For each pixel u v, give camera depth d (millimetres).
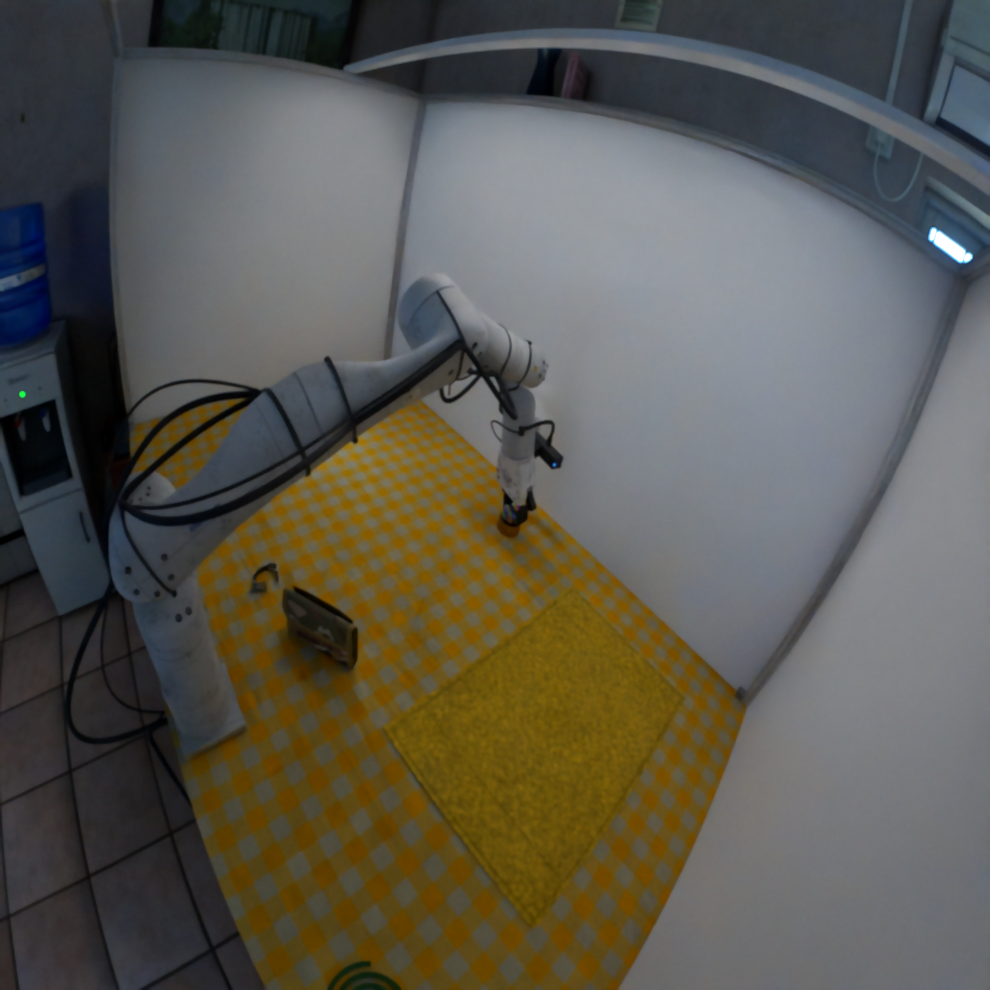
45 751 805
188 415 1045
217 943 734
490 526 1049
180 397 1030
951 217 573
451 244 1192
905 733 207
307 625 635
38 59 515
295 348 1265
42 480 942
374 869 455
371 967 365
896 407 503
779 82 329
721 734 740
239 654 612
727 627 831
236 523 390
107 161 902
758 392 693
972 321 311
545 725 681
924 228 647
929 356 437
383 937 396
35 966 399
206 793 441
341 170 1080
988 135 356
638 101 1064
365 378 427
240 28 1004
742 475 750
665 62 958
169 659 394
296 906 388
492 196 1039
